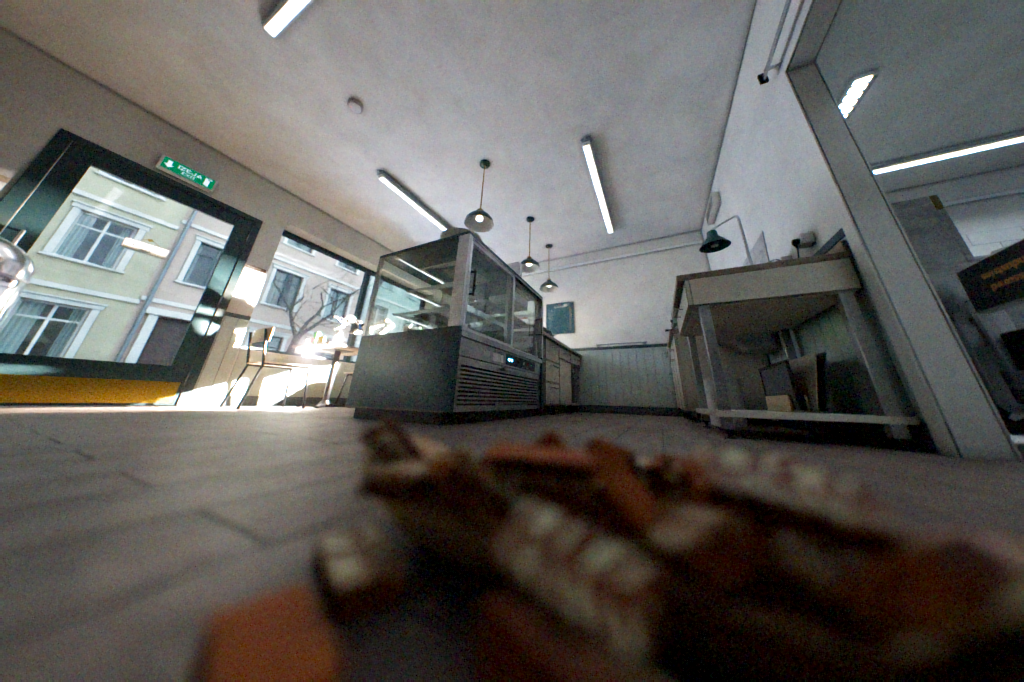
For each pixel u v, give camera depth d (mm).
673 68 1916
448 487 187
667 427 1571
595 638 112
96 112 2088
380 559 188
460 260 1579
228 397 2542
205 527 263
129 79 2082
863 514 133
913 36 1717
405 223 3713
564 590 124
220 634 126
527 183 2968
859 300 1107
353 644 146
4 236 1730
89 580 186
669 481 313
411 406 1397
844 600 107
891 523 129
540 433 1103
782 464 168
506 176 2884
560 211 3391
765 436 1237
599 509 194
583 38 1772
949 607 90
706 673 129
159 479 401
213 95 2177
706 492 155
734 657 118
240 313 2691
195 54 1915
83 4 1682
